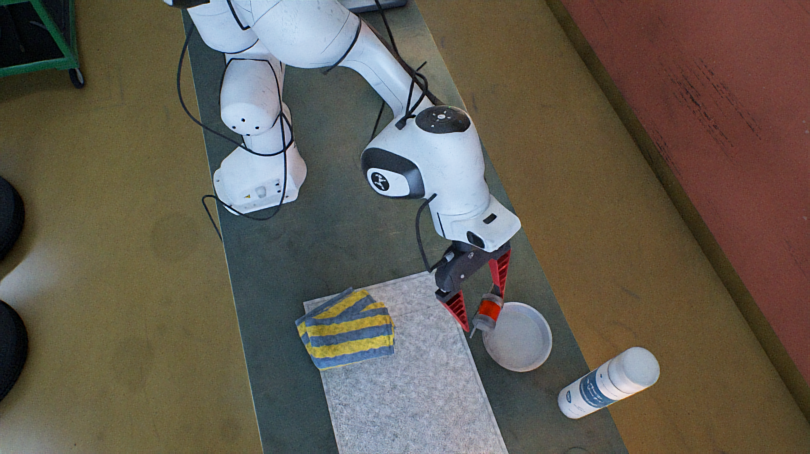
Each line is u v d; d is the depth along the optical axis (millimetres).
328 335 1110
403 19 1637
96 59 2497
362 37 732
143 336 1903
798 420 1948
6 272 1973
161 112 2380
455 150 679
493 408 1105
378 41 761
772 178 1854
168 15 2670
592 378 956
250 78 972
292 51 684
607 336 2046
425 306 1195
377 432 1061
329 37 685
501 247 852
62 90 2395
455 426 1078
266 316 1159
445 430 1073
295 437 1048
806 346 1880
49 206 2116
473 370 1135
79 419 1756
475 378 1128
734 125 1954
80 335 1886
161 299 1973
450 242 1282
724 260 2157
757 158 1894
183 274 2027
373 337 1116
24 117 2309
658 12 2175
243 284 1190
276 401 1077
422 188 731
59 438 1723
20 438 1713
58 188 2157
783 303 1932
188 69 2511
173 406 1800
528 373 1146
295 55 690
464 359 1145
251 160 1211
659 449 1861
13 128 2277
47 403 1770
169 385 1831
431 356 1143
